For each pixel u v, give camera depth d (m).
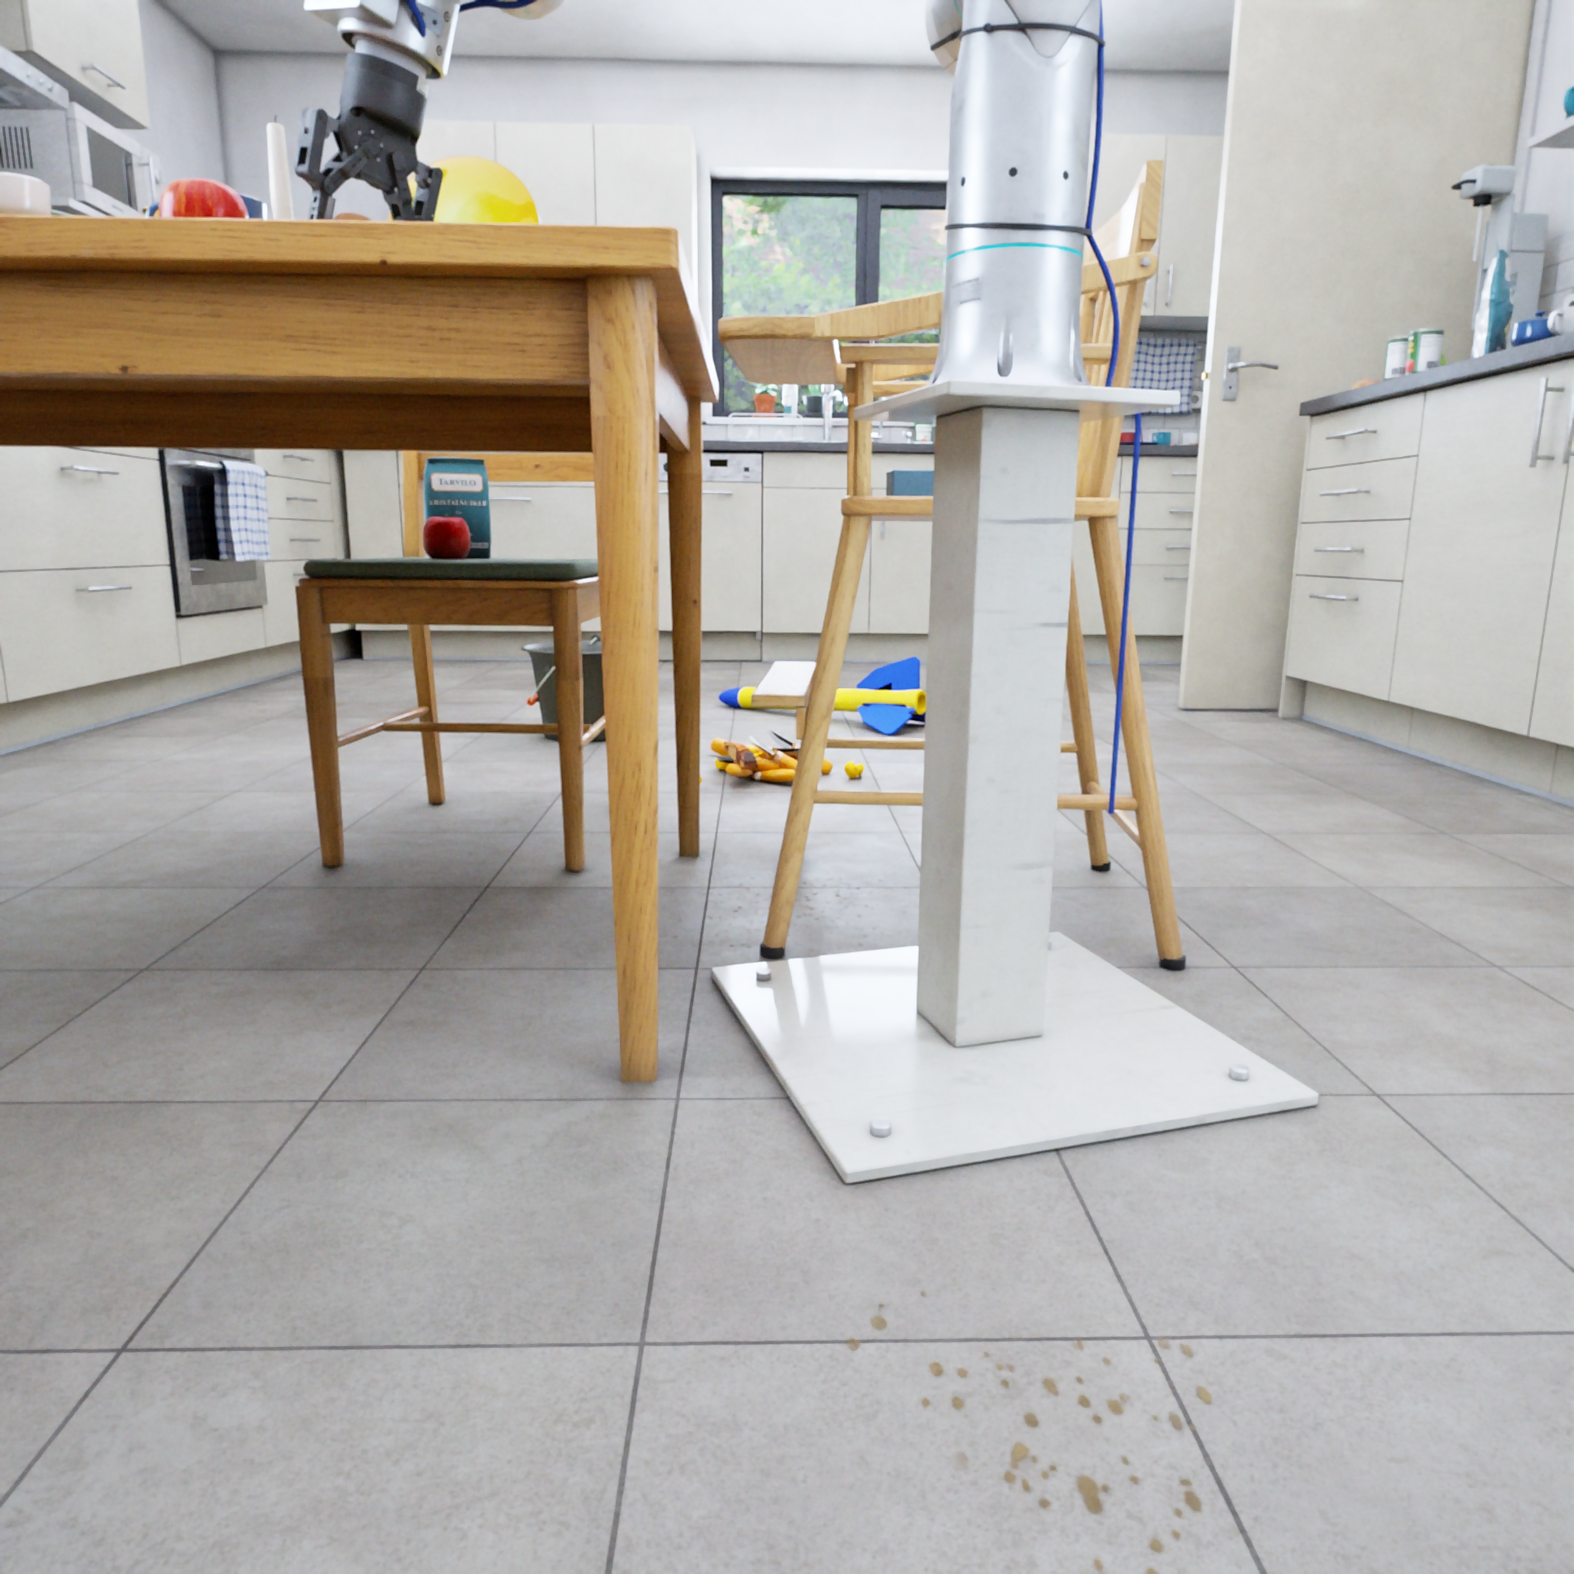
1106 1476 0.631
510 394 1.691
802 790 1.385
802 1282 0.794
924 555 4.767
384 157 1.088
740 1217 0.870
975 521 1.029
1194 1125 1.012
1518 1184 0.925
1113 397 0.974
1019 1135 0.969
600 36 4.638
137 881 1.705
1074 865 1.834
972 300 1.001
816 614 4.807
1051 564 1.057
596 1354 0.722
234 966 1.370
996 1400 0.687
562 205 4.660
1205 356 5.188
